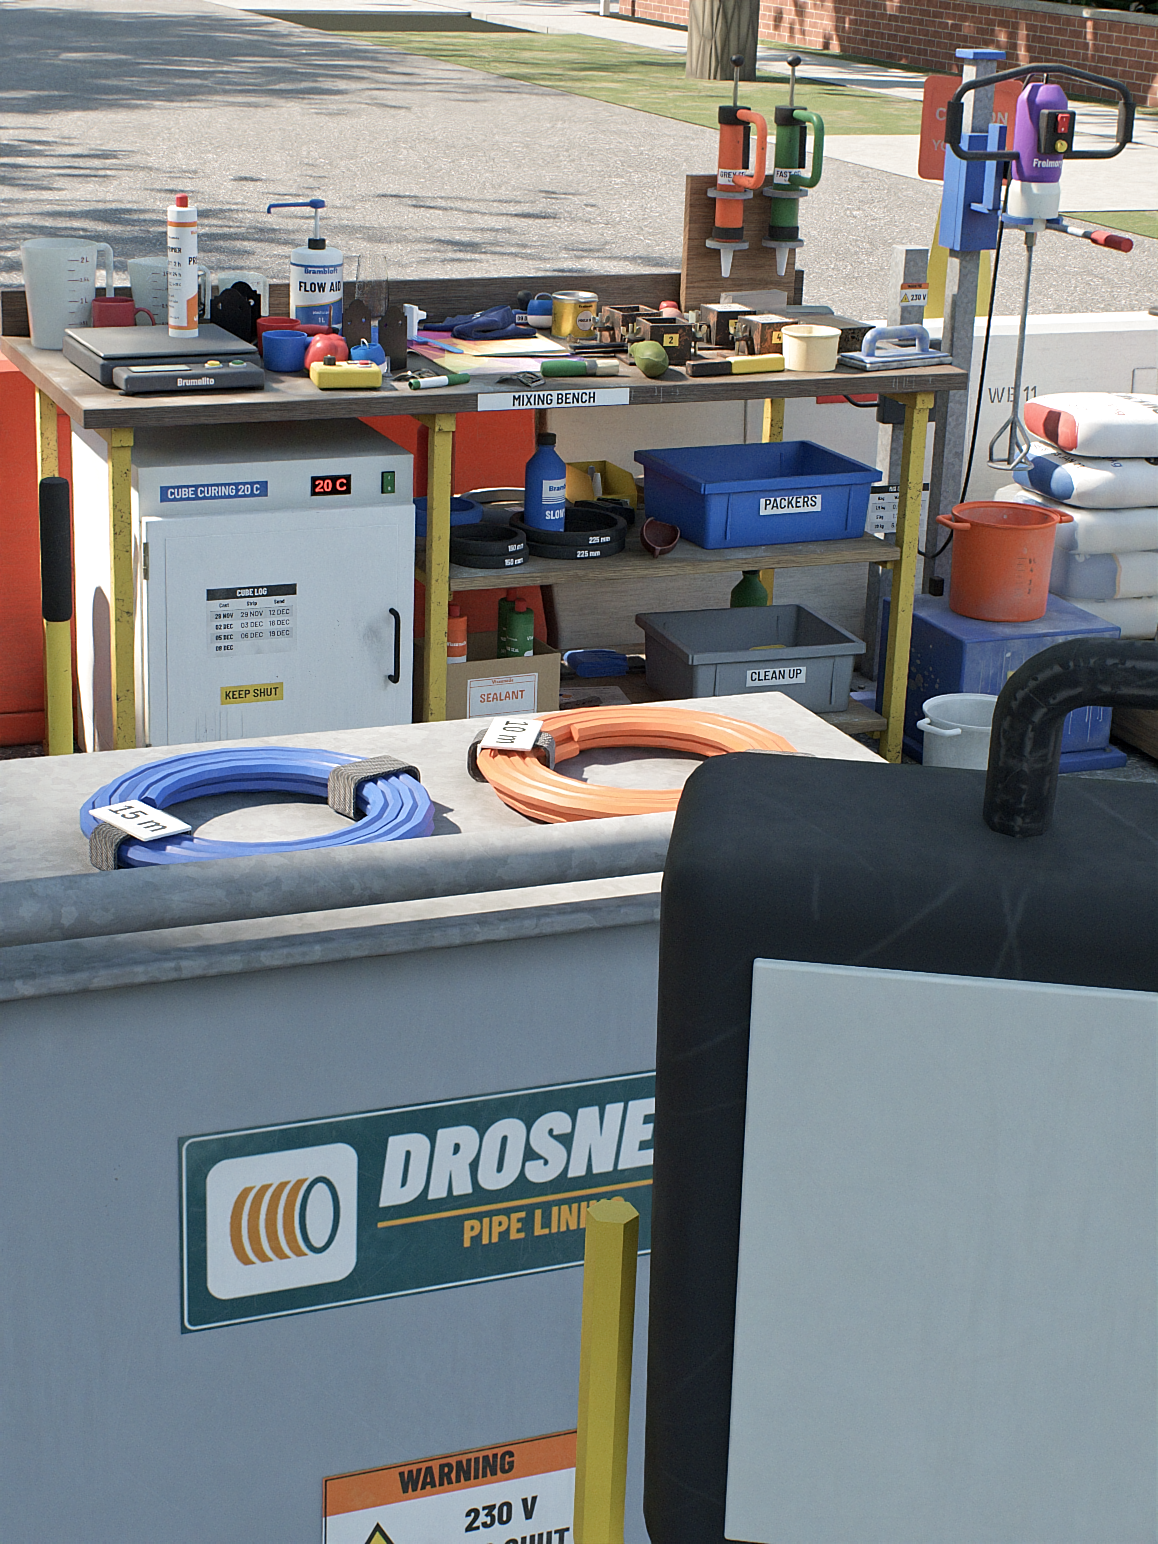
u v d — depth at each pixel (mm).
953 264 5752
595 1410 619
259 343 5182
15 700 5572
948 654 5592
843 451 6242
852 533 5468
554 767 1542
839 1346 582
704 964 540
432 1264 1403
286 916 1316
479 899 1346
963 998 532
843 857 533
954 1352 578
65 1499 1365
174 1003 1301
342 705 5080
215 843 1347
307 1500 1421
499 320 5435
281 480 4930
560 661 5843
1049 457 6066
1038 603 5686
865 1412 591
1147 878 526
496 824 1450
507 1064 1383
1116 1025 530
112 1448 1366
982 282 6811
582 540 5231
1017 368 5590
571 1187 1421
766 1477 605
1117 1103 539
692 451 5589
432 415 4956
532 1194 1413
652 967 1397
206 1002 1307
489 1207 1405
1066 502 6028
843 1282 573
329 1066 1344
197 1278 1353
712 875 533
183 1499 1391
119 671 4878
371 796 1427
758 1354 587
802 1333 582
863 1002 536
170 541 4852
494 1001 1368
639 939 1389
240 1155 1340
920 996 533
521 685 5321
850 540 5464
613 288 5743
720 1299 583
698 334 5291
